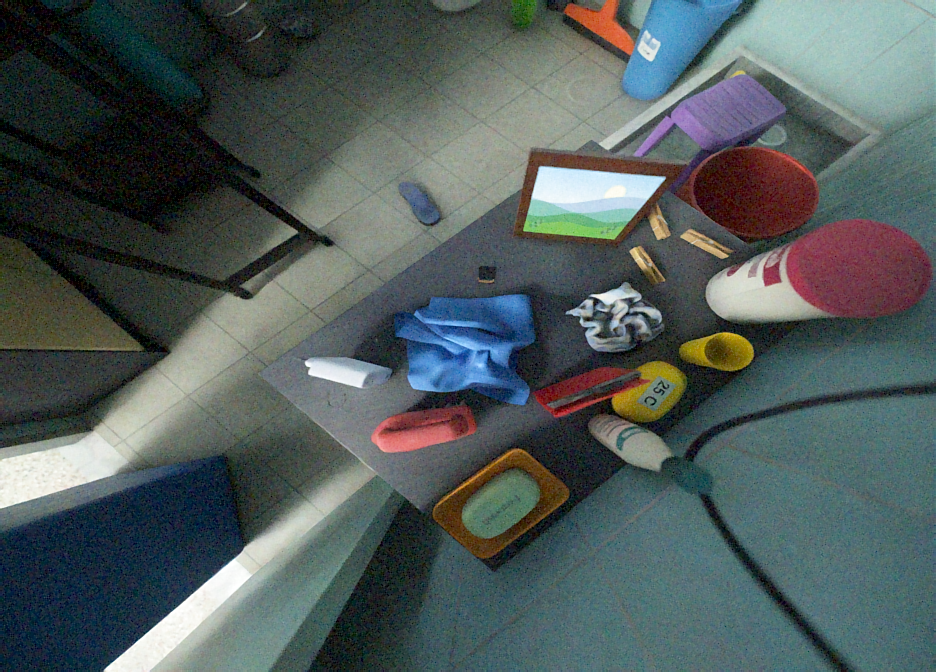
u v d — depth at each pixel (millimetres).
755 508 179
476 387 302
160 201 806
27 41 305
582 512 277
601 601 191
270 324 857
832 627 119
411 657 257
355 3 994
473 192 907
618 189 239
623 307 292
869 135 817
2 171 894
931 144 530
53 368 649
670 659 143
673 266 320
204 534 688
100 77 354
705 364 273
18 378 617
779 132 890
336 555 310
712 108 690
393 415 273
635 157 213
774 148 885
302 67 963
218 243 888
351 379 242
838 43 745
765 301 253
